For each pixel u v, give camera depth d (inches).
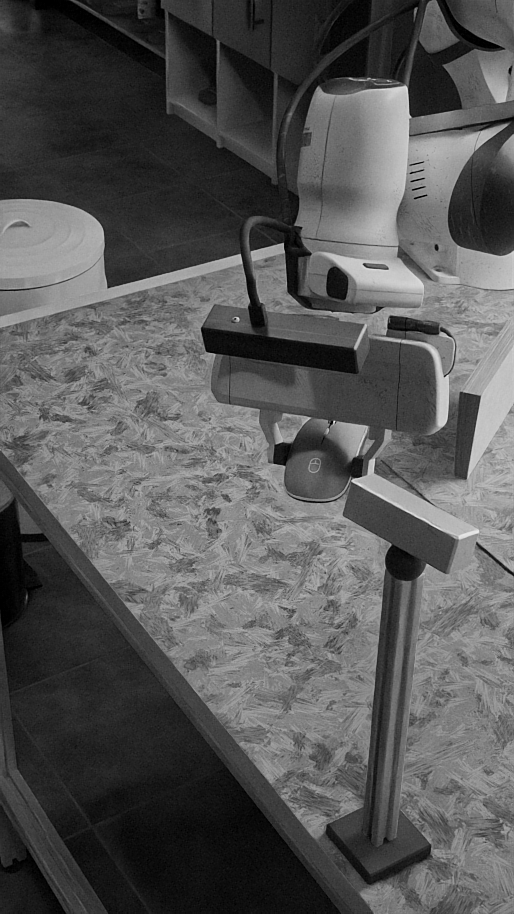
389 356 46.38
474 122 47.11
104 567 55.60
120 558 56.06
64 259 104.07
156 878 88.31
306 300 46.54
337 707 49.66
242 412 64.66
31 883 87.84
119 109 189.60
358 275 44.16
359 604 54.09
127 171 173.58
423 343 46.14
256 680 50.67
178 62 185.38
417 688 50.49
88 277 105.66
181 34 183.58
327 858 44.54
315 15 149.32
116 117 187.34
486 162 45.80
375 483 38.21
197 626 52.93
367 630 52.91
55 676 102.56
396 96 45.25
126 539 57.04
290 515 58.51
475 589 54.92
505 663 51.61
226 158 177.25
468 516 58.50
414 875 43.88
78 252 105.02
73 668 103.26
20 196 167.32
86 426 63.52
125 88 195.78
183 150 179.01
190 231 160.70
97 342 69.44
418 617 39.35
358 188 45.11
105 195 167.96
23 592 107.64
